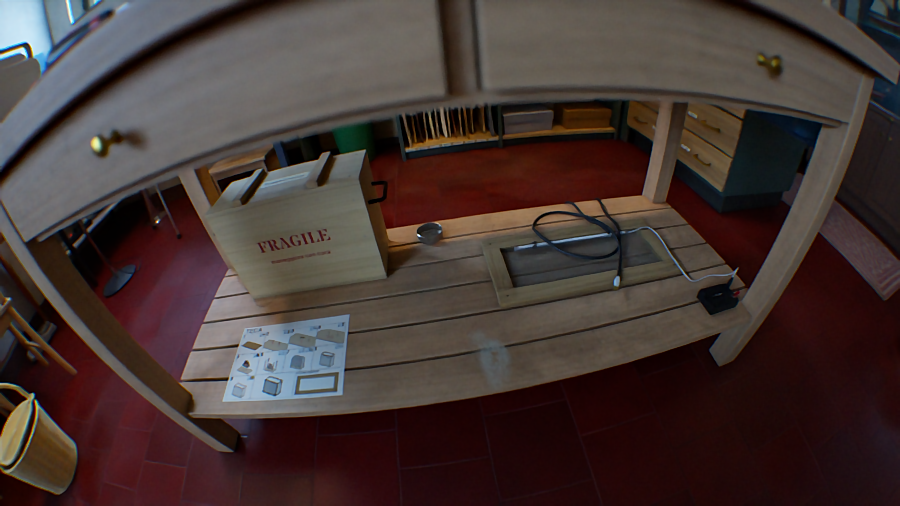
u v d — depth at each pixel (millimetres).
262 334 693
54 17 721
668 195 1360
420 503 585
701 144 1191
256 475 620
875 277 798
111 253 1520
